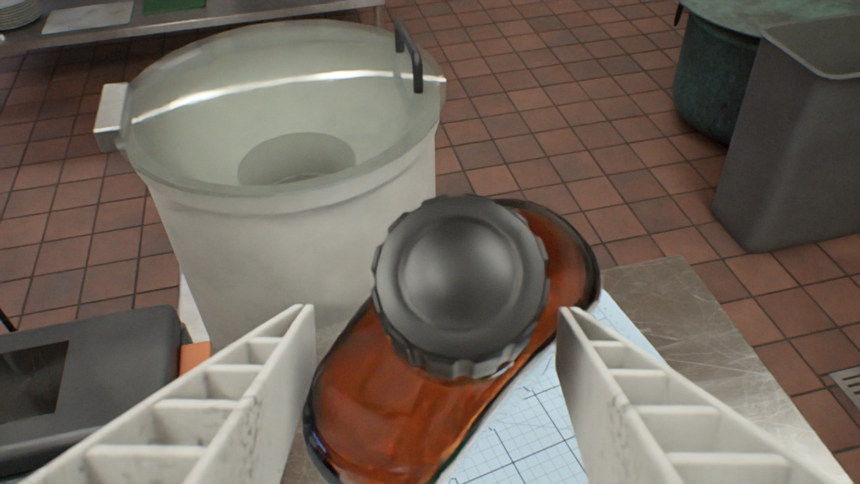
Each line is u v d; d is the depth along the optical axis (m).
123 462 0.084
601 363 0.114
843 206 1.924
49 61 3.027
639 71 2.821
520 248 0.114
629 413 0.095
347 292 0.753
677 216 2.129
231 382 0.111
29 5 2.641
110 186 2.322
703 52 2.226
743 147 1.903
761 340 1.756
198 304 0.839
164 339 0.452
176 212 0.692
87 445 0.085
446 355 0.109
